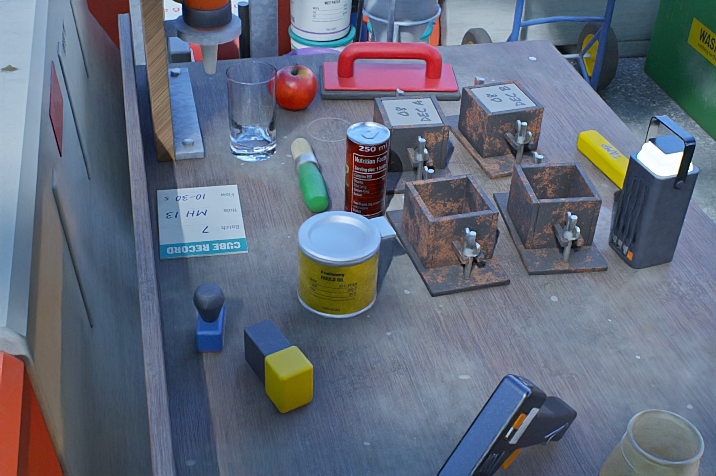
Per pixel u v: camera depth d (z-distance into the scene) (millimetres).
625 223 1155
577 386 995
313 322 1059
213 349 1008
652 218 1113
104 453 1608
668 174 1088
